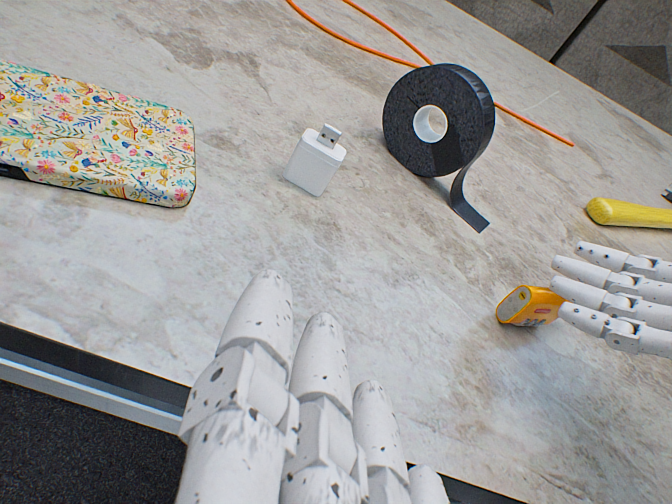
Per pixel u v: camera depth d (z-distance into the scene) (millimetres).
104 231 246
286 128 379
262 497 66
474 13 1609
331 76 472
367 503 89
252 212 303
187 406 82
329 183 358
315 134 327
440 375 286
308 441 90
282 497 84
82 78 311
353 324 281
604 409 334
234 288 260
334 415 101
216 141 331
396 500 99
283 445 77
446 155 399
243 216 297
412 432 252
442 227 389
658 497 303
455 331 317
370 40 578
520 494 258
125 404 250
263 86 404
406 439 248
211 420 74
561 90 825
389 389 263
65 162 247
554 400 317
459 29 783
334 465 86
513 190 491
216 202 294
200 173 304
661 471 319
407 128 409
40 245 226
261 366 88
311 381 105
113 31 359
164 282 243
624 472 303
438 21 759
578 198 554
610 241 518
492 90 662
